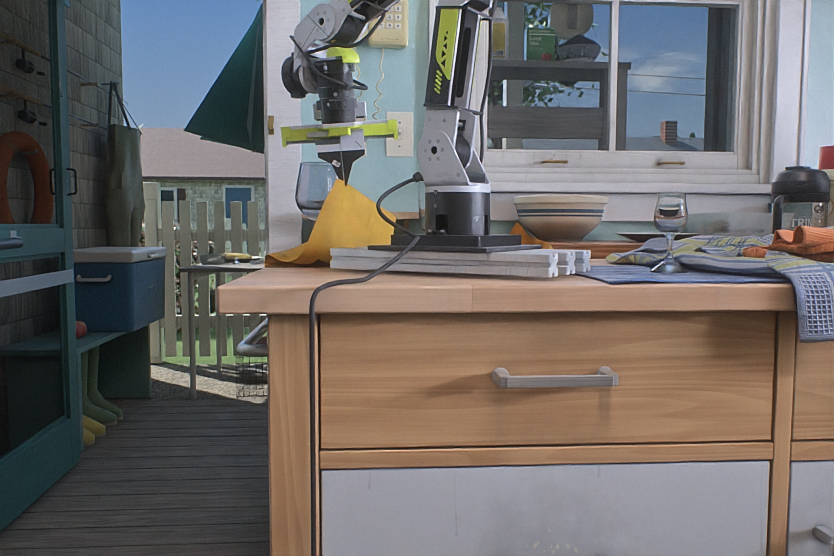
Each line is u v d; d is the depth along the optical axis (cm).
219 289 79.9
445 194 99.0
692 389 88.1
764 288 84.6
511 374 86.2
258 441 320.1
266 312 80.5
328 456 85.1
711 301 84.3
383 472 86.0
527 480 87.4
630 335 86.9
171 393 412.4
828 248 91.9
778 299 84.8
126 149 409.0
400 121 183.5
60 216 273.6
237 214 492.0
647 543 89.2
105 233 422.9
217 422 350.5
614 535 88.8
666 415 88.1
